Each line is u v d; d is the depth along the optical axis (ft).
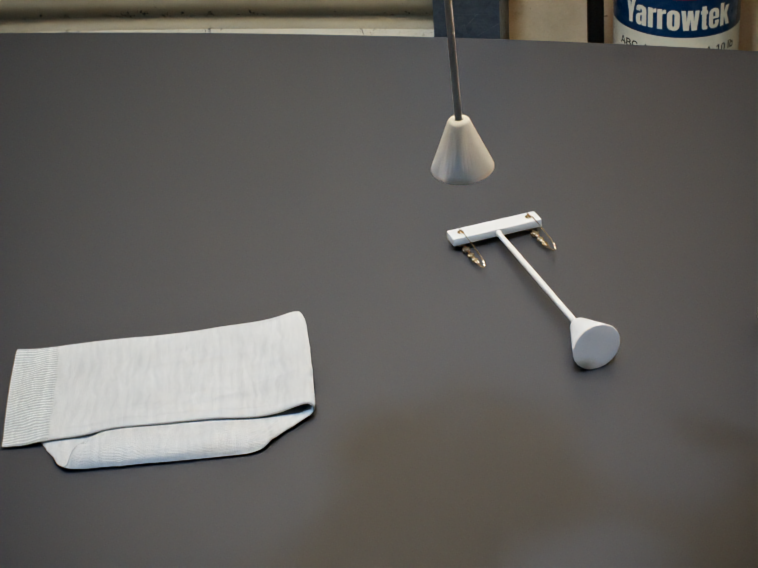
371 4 4.830
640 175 2.939
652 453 2.204
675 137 3.070
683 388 2.335
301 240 2.811
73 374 2.460
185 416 2.328
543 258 2.697
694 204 2.827
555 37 4.986
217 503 2.178
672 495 2.119
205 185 3.027
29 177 3.120
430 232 2.803
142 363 2.467
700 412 2.279
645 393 2.332
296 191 2.977
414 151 3.089
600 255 2.693
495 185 2.942
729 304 2.528
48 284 2.740
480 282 2.643
